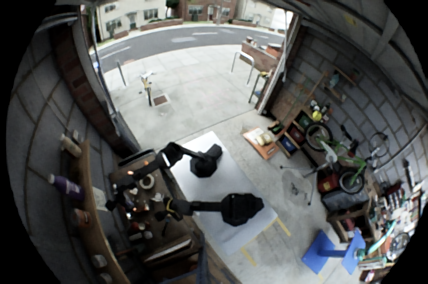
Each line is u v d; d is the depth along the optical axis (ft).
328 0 0.665
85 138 2.009
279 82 6.659
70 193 0.784
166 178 4.072
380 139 2.812
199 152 2.668
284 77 5.924
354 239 2.265
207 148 3.447
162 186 2.770
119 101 8.143
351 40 2.061
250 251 4.225
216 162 3.222
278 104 7.919
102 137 3.034
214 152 3.206
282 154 7.265
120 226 1.922
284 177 6.437
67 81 1.286
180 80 10.221
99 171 2.218
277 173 6.533
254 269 3.694
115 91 8.807
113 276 0.563
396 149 1.931
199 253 1.909
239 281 3.133
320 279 2.746
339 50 3.189
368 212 2.518
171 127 7.351
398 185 1.595
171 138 6.938
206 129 7.579
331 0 0.627
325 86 4.494
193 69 11.572
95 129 2.674
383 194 2.607
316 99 5.496
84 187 1.119
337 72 3.848
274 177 6.384
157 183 2.788
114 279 0.537
